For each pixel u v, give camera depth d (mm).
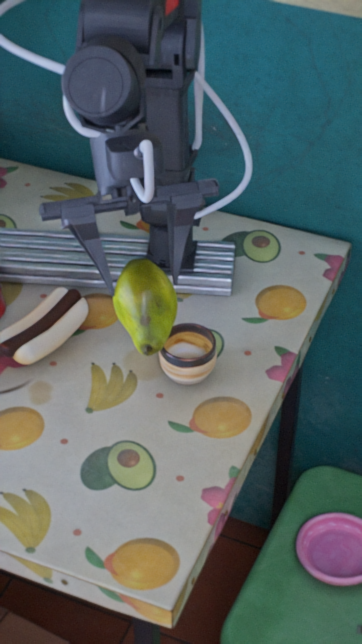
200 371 1389
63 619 2029
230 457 1331
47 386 1421
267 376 1437
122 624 2021
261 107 1588
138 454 1334
